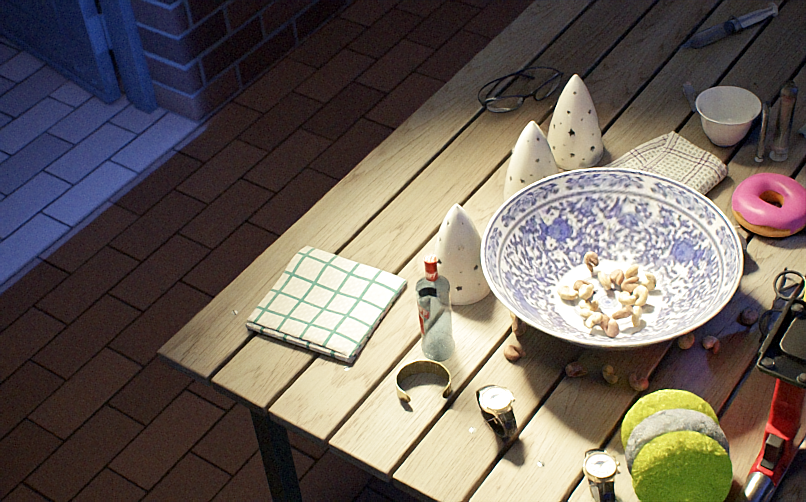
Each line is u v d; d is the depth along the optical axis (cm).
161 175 294.9
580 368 143.0
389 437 139.5
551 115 180.6
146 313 261.2
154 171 296.2
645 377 143.2
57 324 260.8
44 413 243.0
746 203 158.4
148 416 240.5
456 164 174.0
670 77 185.3
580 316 148.3
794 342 121.5
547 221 154.1
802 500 129.5
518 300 144.6
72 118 314.5
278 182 289.8
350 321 151.5
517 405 141.5
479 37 327.8
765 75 183.9
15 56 337.5
